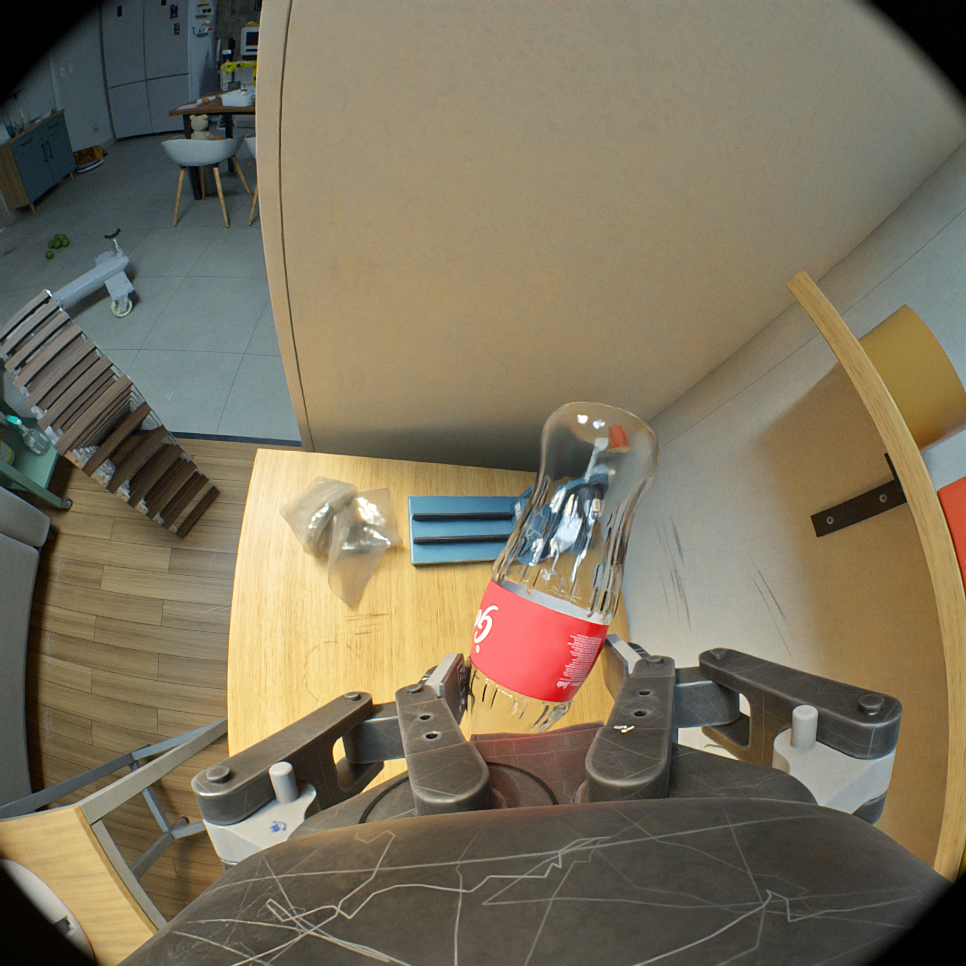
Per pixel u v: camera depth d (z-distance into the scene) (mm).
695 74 114
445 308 308
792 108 111
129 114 1470
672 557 462
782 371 310
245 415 1248
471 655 120
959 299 111
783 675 56
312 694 332
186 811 617
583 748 55
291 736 63
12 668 411
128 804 527
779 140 138
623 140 167
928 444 123
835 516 247
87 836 125
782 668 59
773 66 89
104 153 1538
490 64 124
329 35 93
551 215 226
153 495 876
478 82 134
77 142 1150
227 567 1015
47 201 1101
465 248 250
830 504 257
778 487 317
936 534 92
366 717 83
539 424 515
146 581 874
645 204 212
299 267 243
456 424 498
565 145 174
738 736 63
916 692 138
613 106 145
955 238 96
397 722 84
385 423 479
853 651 209
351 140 159
